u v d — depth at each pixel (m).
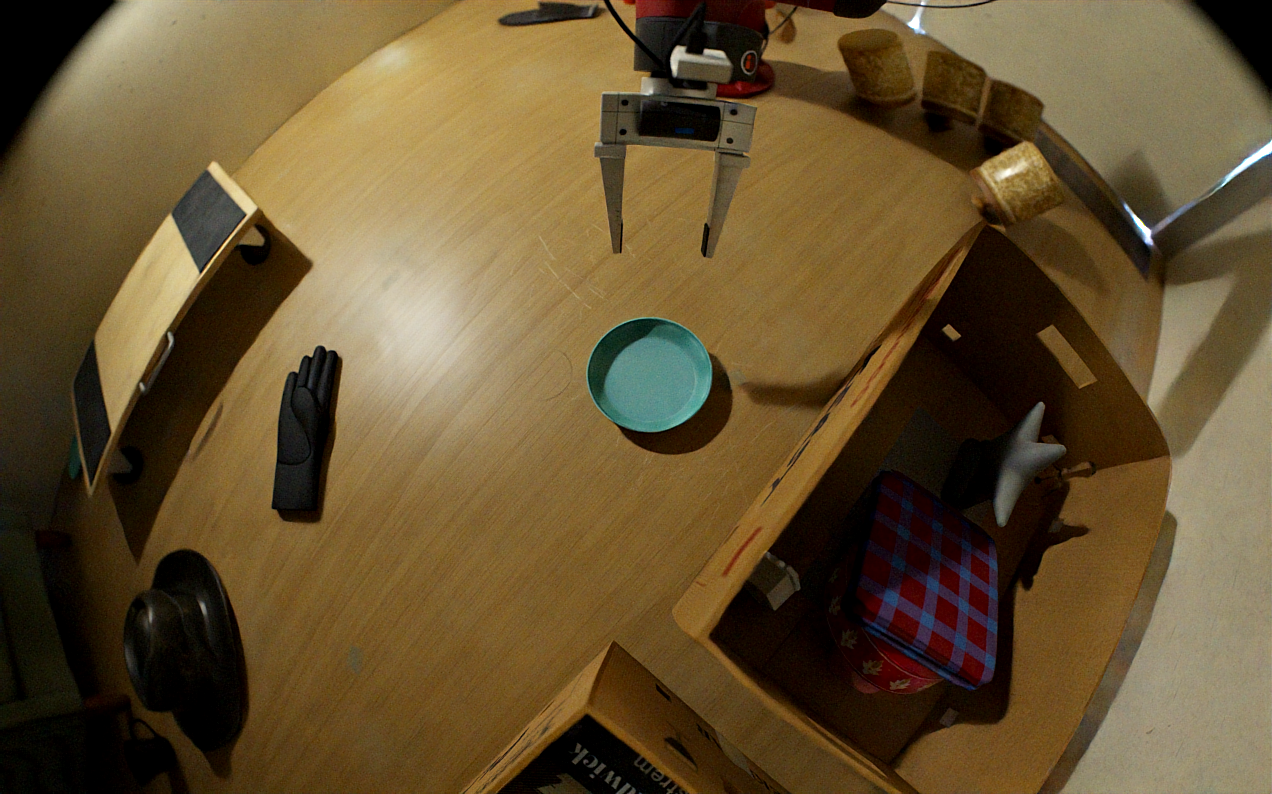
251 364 0.562
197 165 0.474
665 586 0.550
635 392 0.554
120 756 0.514
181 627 0.470
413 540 0.550
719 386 0.563
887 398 0.558
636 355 0.557
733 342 0.566
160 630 0.427
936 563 0.421
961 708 0.485
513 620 0.546
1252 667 0.182
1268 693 0.144
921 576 0.405
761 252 0.574
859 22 0.625
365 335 0.564
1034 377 0.457
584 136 0.585
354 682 0.539
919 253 0.579
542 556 0.550
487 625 0.545
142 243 0.477
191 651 0.480
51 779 0.234
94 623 0.531
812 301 0.571
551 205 0.576
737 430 0.560
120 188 0.309
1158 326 0.587
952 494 0.535
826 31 0.617
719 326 0.567
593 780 0.510
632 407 0.553
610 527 0.553
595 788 0.510
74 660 0.522
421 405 0.559
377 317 0.566
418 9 0.565
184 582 0.538
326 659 0.540
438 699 0.540
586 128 0.586
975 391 0.561
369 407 0.558
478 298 0.567
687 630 0.345
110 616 0.533
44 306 0.271
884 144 0.592
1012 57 0.506
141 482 0.550
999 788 0.346
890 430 0.556
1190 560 0.346
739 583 0.313
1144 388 0.576
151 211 0.442
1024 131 0.494
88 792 0.496
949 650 0.367
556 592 0.548
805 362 0.566
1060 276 0.584
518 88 0.594
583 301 0.568
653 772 0.511
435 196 0.578
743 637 0.541
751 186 0.581
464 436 0.557
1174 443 0.458
